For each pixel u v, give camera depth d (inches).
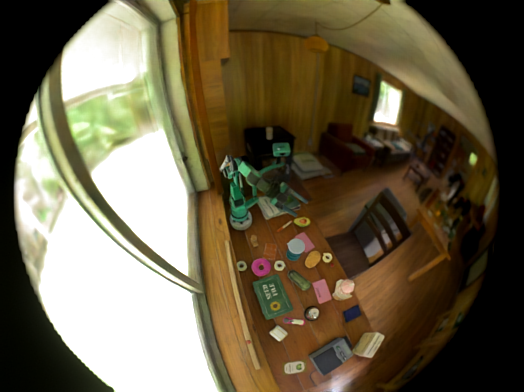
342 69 71.47
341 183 93.57
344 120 103.29
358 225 43.58
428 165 114.43
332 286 25.63
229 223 39.20
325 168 103.65
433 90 35.71
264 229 37.55
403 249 52.79
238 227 36.66
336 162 95.69
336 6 13.37
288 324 20.97
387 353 17.20
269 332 19.47
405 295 35.00
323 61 66.60
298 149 112.33
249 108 81.48
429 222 31.63
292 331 19.78
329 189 89.63
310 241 34.19
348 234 46.46
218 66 30.70
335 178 97.51
